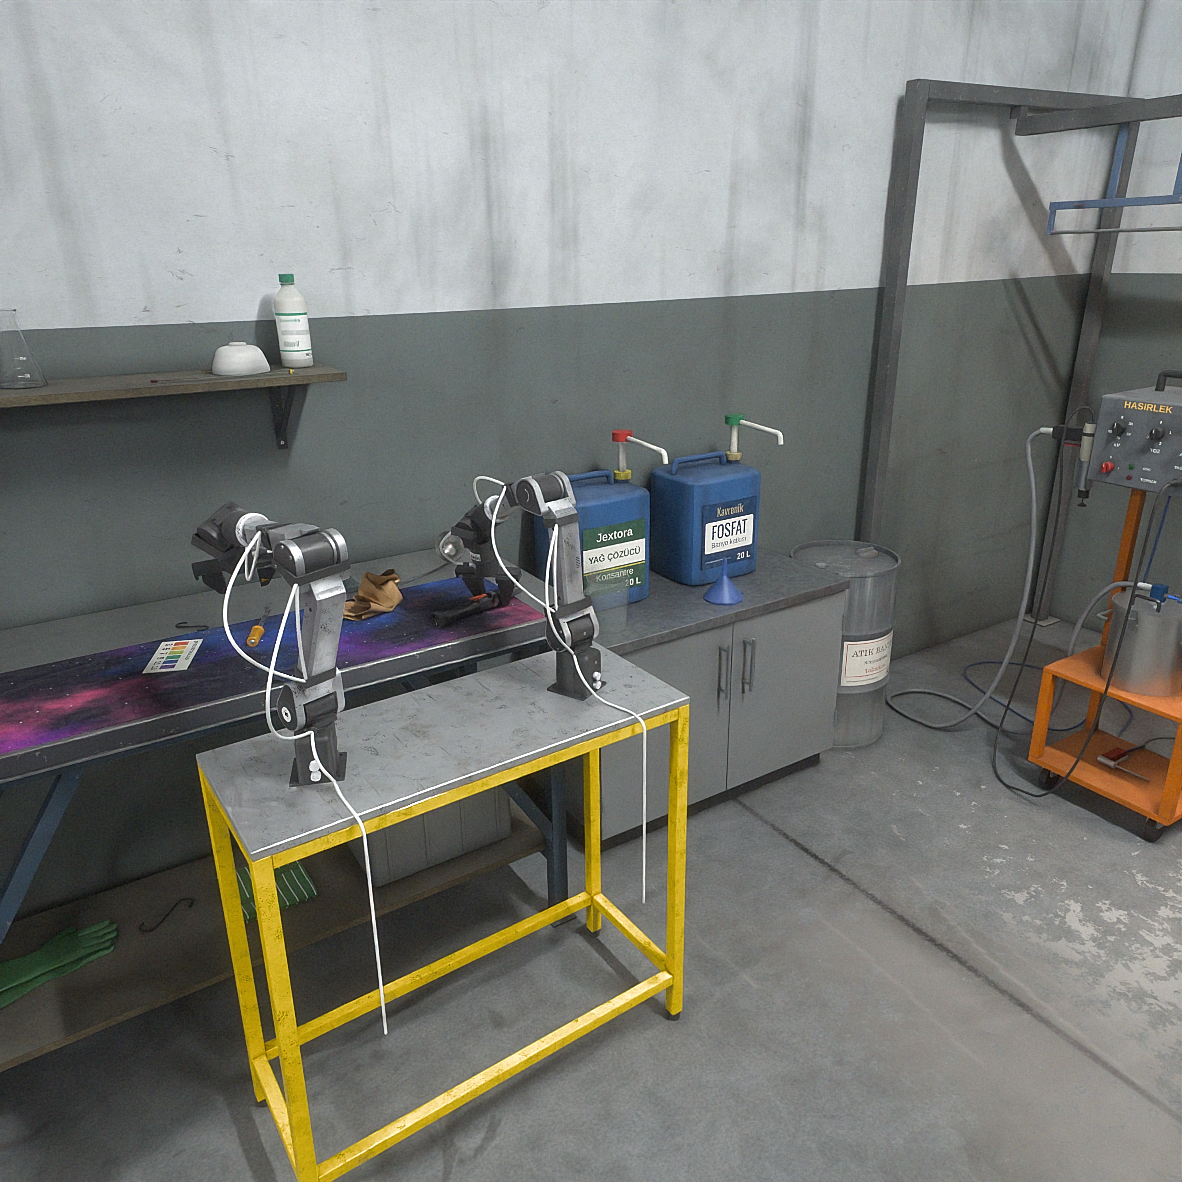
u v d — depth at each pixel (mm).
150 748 1709
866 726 3201
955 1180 1765
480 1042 2063
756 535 2879
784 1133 1852
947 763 3122
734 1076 1974
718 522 2760
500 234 2403
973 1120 1880
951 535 3850
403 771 1588
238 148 2026
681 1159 1802
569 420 2678
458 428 2494
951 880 2560
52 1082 1997
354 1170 1793
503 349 2500
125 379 1951
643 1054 2027
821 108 2849
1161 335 3680
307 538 1411
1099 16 3408
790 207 2894
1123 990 2196
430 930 2394
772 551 3110
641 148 2554
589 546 2524
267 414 2215
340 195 2165
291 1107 1560
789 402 3132
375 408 2354
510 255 2434
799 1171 1779
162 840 2380
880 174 3058
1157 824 2693
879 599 3036
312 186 2127
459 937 2369
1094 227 3760
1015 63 3247
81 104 1861
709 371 2907
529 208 2426
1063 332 3857
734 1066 1997
